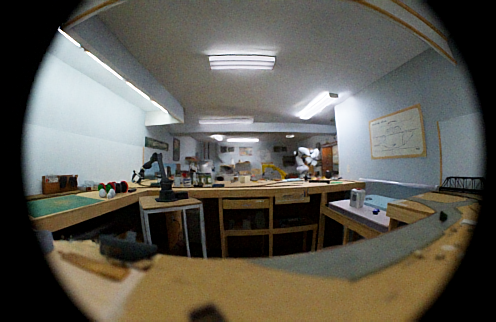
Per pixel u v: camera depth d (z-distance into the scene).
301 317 0.192
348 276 0.278
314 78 1.724
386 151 1.506
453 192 0.670
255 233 1.796
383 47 0.972
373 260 0.312
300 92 2.148
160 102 1.755
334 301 0.215
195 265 0.359
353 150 2.160
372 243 0.399
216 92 2.130
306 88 2.009
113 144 1.736
